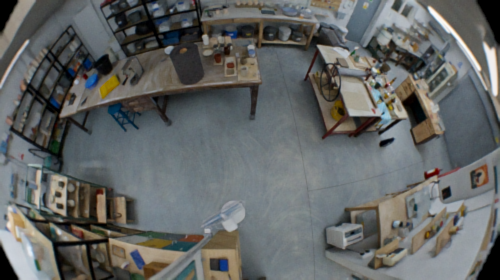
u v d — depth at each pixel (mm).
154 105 2033
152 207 2081
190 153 2429
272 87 2950
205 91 2881
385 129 2432
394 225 1240
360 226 1581
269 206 2166
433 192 1351
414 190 1439
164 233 1852
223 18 2575
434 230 720
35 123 1472
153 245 1181
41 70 1358
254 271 1792
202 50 2057
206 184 2261
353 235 1542
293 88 2961
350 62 2177
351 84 1976
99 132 2517
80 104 1722
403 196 1421
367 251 1242
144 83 1826
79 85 1873
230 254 1069
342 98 1887
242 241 1968
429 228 793
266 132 2594
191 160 2388
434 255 459
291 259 1862
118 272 898
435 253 450
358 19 3114
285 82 3012
